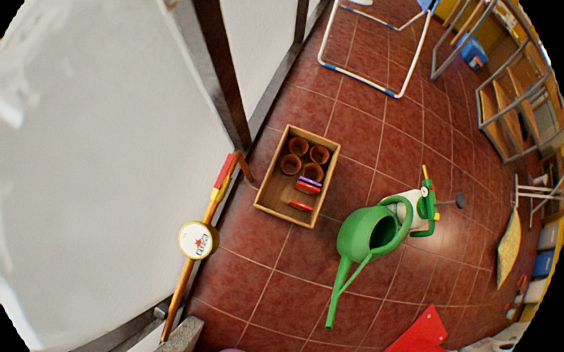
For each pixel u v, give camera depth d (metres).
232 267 0.662
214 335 0.582
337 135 0.790
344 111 0.820
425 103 0.850
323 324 0.596
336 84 0.859
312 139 0.689
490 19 0.550
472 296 0.545
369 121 0.809
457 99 0.877
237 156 0.446
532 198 0.652
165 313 0.338
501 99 0.619
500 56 0.735
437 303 0.574
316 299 0.627
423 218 0.470
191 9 0.181
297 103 0.829
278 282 0.648
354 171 0.751
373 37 0.981
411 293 0.607
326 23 1.000
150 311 0.397
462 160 0.763
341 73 0.879
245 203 0.723
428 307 0.566
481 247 0.625
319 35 0.960
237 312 0.614
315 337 0.580
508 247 0.500
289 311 0.616
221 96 0.393
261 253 0.676
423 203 0.469
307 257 0.671
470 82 0.946
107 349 0.167
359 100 0.837
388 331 0.563
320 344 0.568
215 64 0.300
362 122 0.807
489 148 0.788
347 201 0.721
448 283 0.597
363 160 0.762
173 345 0.375
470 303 0.533
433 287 0.602
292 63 0.837
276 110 0.819
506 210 0.664
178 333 0.446
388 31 1.019
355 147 0.777
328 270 0.656
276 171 0.744
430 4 0.343
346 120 0.808
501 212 0.665
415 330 0.536
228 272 0.657
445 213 0.694
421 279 0.620
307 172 0.740
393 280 0.631
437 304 0.572
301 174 0.741
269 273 0.657
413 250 0.659
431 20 1.181
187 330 0.487
